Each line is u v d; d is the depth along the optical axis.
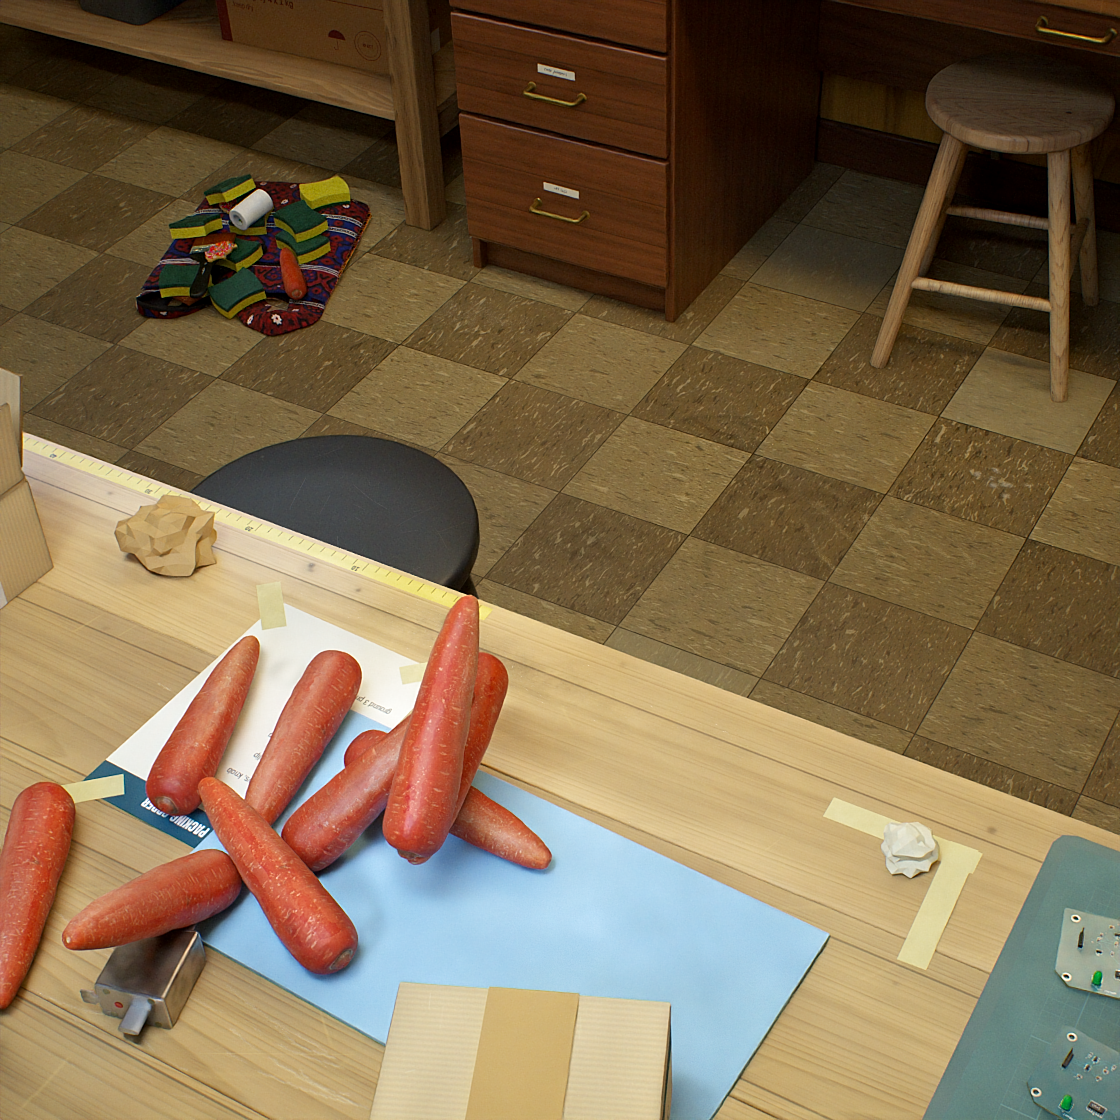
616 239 3.103
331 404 3.033
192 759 1.151
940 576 2.653
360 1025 1.034
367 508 1.811
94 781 1.189
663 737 1.201
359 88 3.426
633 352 3.115
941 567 2.668
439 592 1.317
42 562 1.341
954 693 2.473
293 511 1.812
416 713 1.056
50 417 3.034
